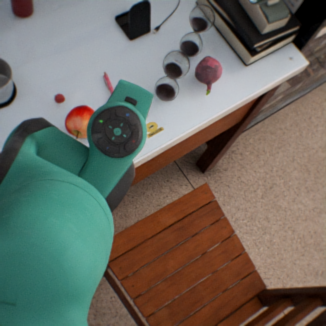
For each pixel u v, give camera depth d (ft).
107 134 1.898
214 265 4.412
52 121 3.537
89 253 1.064
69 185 1.271
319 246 6.360
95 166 1.949
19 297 0.963
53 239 0.996
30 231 0.989
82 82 3.722
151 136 3.645
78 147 2.070
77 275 1.011
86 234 1.090
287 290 3.938
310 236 6.389
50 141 2.004
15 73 3.626
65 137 2.075
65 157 2.007
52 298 0.983
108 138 1.898
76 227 1.070
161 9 4.179
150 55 3.962
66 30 3.878
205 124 3.866
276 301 3.956
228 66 4.094
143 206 6.043
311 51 5.321
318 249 6.339
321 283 6.159
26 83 3.613
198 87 3.942
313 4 4.051
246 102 4.103
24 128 1.950
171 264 4.326
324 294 3.358
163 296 4.200
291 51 4.315
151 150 3.621
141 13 3.795
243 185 6.471
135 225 4.397
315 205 6.592
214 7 4.090
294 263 6.186
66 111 3.594
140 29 3.919
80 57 3.807
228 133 5.311
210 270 4.385
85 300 1.055
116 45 3.927
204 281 4.331
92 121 1.906
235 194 6.391
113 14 4.044
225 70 4.071
